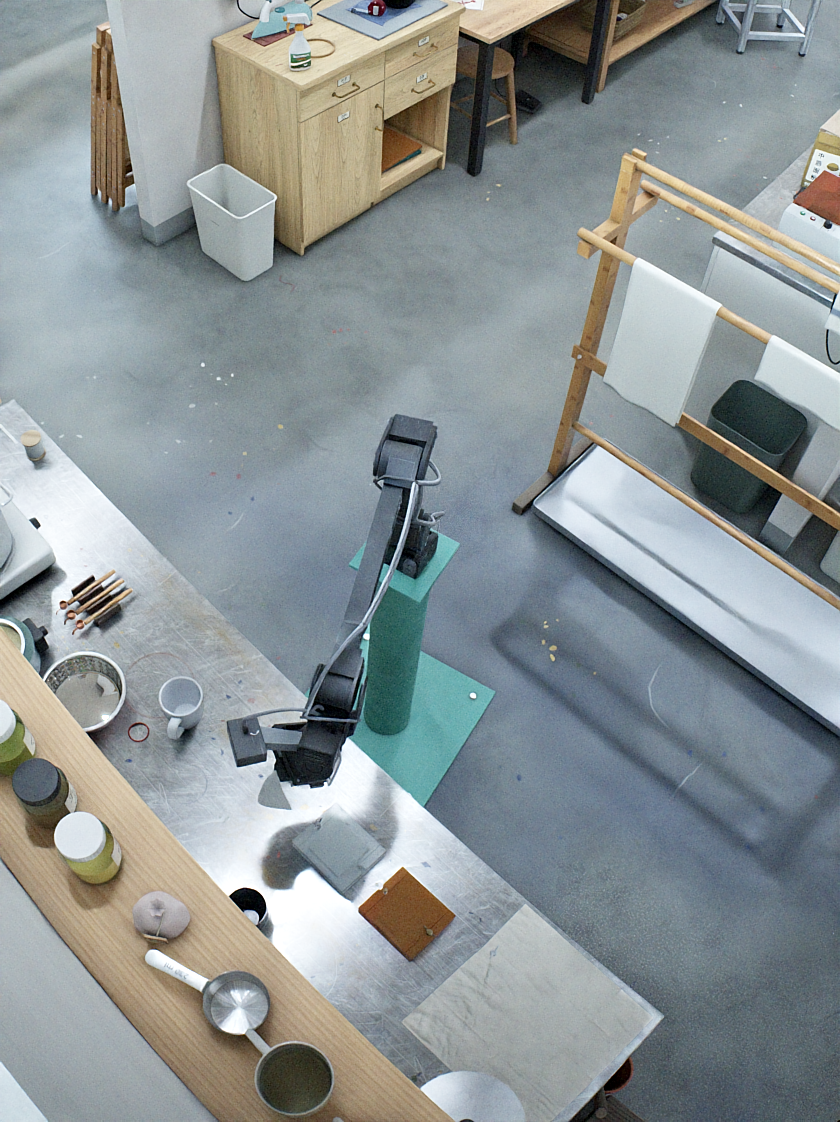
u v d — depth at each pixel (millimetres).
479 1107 1291
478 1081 1330
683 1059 1937
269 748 1399
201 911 1141
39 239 4338
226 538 3172
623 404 3530
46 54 5600
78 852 1092
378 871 1626
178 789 1752
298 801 1730
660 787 2491
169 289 4067
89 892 1159
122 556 2144
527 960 1487
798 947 2110
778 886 2243
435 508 3232
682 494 2854
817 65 5344
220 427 3519
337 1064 993
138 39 3625
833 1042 1895
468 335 3819
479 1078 1334
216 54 3920
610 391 3579
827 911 2169
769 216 3051
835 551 2865
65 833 1110
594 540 3045
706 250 4150
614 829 2414
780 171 4572
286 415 3552
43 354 3812
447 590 3001
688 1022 2007
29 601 2061
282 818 1707
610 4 4762
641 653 2802
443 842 1660
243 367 3732
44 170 4730
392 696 2463
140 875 1177
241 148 4131
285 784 1756
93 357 3793
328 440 3461
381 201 4460
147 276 4131
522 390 3601
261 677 1923
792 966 2074
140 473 3376
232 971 1042
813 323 2844
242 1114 949
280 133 3858
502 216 4357
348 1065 991
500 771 2563
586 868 2342
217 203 4185
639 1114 1845
